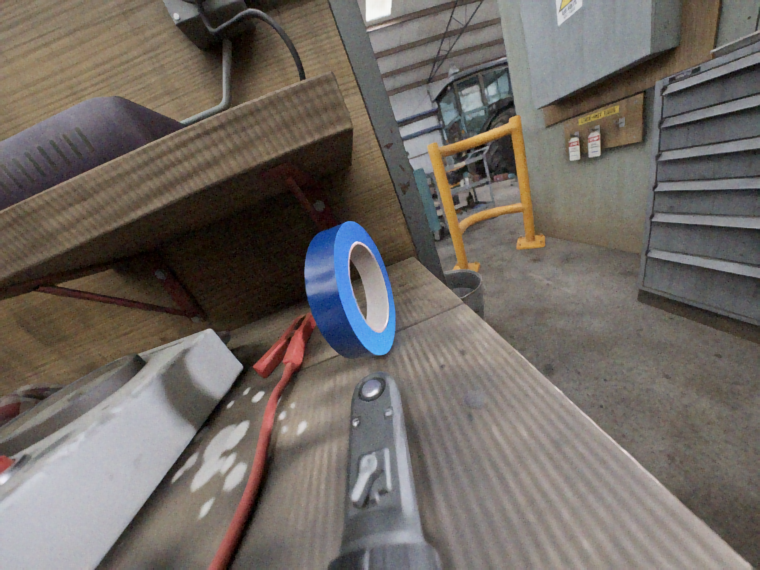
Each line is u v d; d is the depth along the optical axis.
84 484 0.104
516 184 4.724
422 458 0.107
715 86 0.517
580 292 1.148
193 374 0.180
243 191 0.217
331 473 0.114
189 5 0.213
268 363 0.221
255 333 0.337
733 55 0.472
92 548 0.098
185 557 0.096
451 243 2.659
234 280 0.366
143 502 0.122
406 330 0.212
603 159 1.223
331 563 0.058
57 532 0.091
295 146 0.161
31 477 0.091
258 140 0.155
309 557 0.084
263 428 0.144
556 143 1.467
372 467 0.079
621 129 1.052
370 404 0.111
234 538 0.094
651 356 0.723
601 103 1.098
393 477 0.078
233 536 0.094
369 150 0.337
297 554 0.086
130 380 0.158
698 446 0.490
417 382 0.152
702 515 0.402
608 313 0.958
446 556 0.072
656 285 0.845
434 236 2.905
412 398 0.142
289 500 0.108
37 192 0.151
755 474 0.416
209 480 0.132
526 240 1.885
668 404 0.588
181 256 0.337
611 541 0.062
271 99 0.148
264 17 0.174
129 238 0.198
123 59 0.246
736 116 0.505
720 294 0.662
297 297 0.397
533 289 1.327
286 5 0.258
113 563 0.103
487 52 9.111
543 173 1.680
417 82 9.600
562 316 1.052
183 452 0.161
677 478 0.460
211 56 0.262
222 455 0.147
